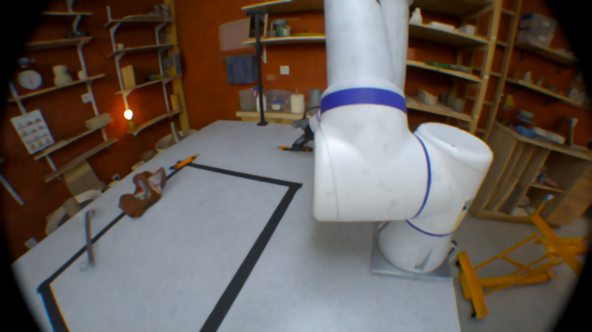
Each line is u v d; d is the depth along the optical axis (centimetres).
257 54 97.4
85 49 93.4
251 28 131.3
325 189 26.1
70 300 22.9
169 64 179.1
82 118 109.4
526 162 95.3
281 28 121.6
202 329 26.7
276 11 134.6
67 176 100.3
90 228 43.2
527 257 88.4
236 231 49.5
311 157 83.5
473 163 21.8
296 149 87.8
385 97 25.4
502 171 105.6
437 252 32.2
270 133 107.8
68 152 101.3
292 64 165.4
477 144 24.8
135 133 169.7
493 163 117.7
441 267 34.4
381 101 25.4
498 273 86.6
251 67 170.6
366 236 47.3
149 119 189.1
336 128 28.2
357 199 26.2
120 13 109.8
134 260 37.3
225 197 61.5
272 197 61.6
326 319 29.9
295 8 127.2
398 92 26.3
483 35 92.8
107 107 132.6
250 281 37.2
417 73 134.0
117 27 112.0
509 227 119.1
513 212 117.2
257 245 45.8
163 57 182.4
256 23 87.4
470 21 92.0
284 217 54.2
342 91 27.3
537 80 86.3
